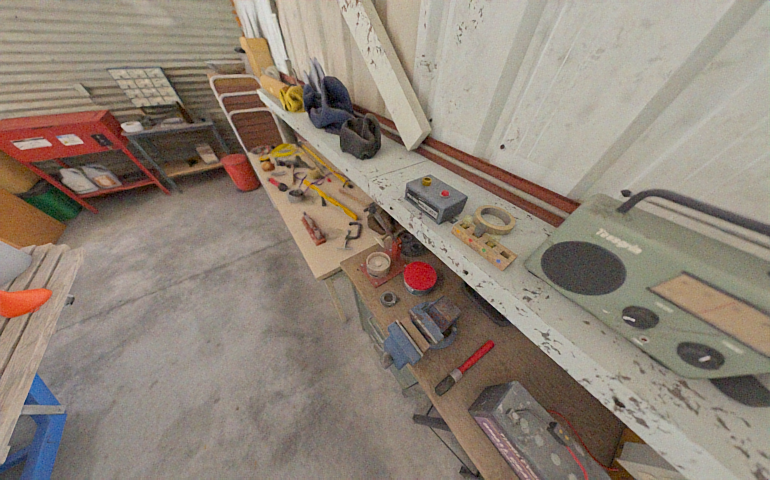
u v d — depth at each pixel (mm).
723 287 210
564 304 354
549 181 496
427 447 1037
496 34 456
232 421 1078
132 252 1861
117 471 932
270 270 1783
